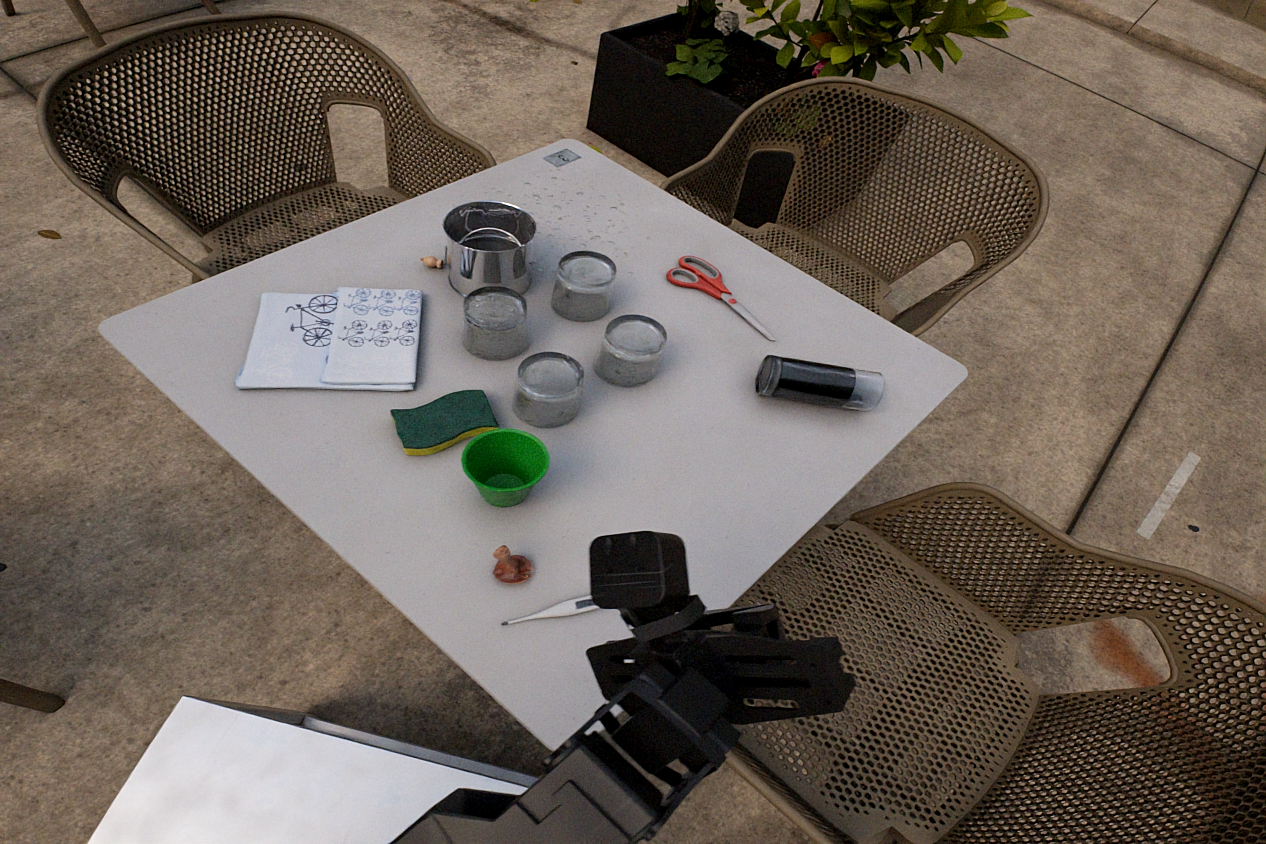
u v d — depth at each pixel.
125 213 1.090
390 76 1.281
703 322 0.958
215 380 0.796
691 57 1.998
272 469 0.740
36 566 1.312
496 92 2.493
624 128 2.306
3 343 1.595
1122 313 2.216
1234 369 2.129
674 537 0.367
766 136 1.400
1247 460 1.904
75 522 1.372
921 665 1.000
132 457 1.471
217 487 1.456
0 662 1.205
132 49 1.074
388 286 0.919
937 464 1.750
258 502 1.449
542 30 2.809
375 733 1.222
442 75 2.512
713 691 0.334
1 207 1.846
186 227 1.891
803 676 0.350
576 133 2.407
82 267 1.760
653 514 0.768
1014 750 0.936
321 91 1.304
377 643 1.313
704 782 1.246
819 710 0.349
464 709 1.265
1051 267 2.311
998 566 1.003
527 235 0.907
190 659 1.253
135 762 1.146
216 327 0.841
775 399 0.892
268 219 1.362
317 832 0.692
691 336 0.939
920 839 0.855
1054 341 2.090
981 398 1.908
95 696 1.196
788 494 0.808
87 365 1.590
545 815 0.283
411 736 1.227
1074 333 2.125
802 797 0.867
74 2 2.149
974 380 1.946
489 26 2.772
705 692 0.331
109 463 1.456
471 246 0.939
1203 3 4.058
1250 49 3.698
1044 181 1.205
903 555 1.093
